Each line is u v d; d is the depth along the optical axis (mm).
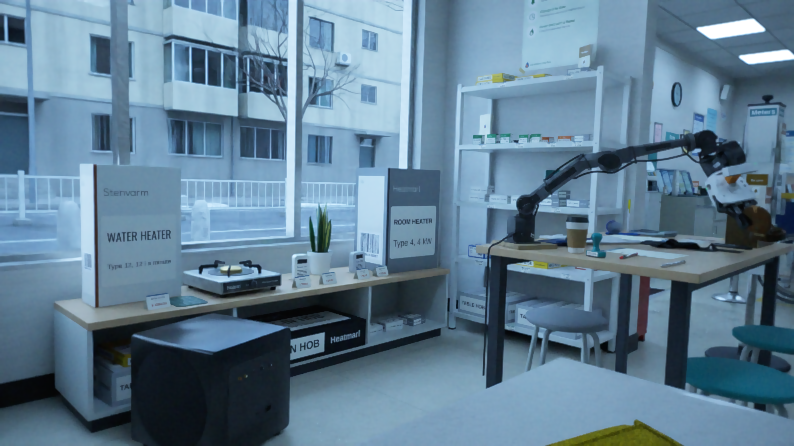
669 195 7364
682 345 1380
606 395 270
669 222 6660
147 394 1856
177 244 2382
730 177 1569
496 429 230
